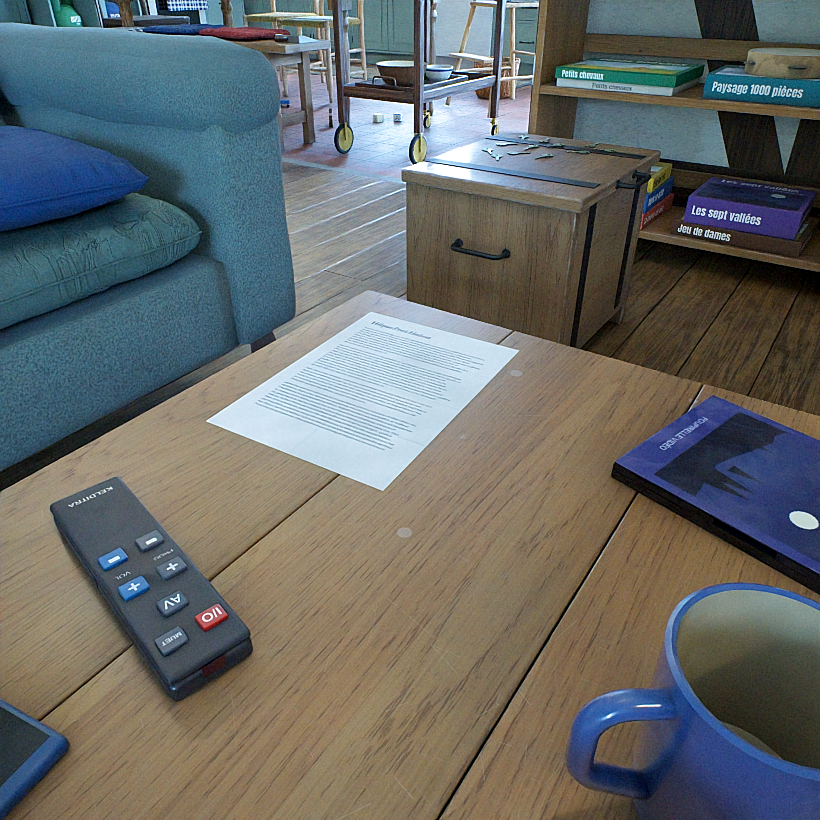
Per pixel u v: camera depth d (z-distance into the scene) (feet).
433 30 12.113
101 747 1.035
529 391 1.898
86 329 3.338
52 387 3.276
